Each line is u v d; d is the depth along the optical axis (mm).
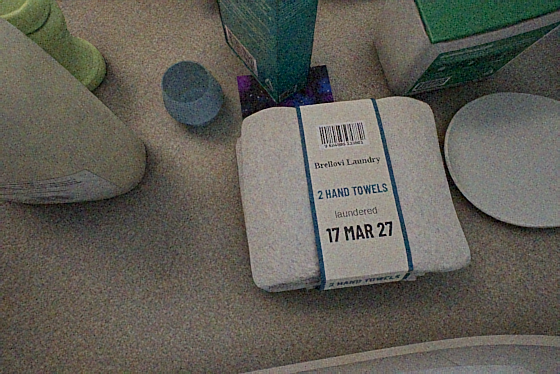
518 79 433
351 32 451
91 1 458
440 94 426
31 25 322
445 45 318
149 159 397
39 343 343
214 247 369
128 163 345
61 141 251
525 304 358
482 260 369
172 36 446
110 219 376
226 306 352
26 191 318
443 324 350
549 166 393
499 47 349
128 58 435
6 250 367
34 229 373
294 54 345
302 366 335
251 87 422
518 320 353
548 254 372
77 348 341
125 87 423
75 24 448
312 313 351
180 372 335
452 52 334
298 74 386
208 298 354
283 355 340
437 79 389
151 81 426
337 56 441
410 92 409
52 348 341
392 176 310
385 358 332
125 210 379
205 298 354
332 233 295
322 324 348
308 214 300
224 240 371
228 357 339
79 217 377
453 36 303
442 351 331
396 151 318
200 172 393
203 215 379
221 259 365
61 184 308
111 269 361
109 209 379
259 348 341
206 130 408
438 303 356
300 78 397
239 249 369
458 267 297
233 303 353
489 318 353
